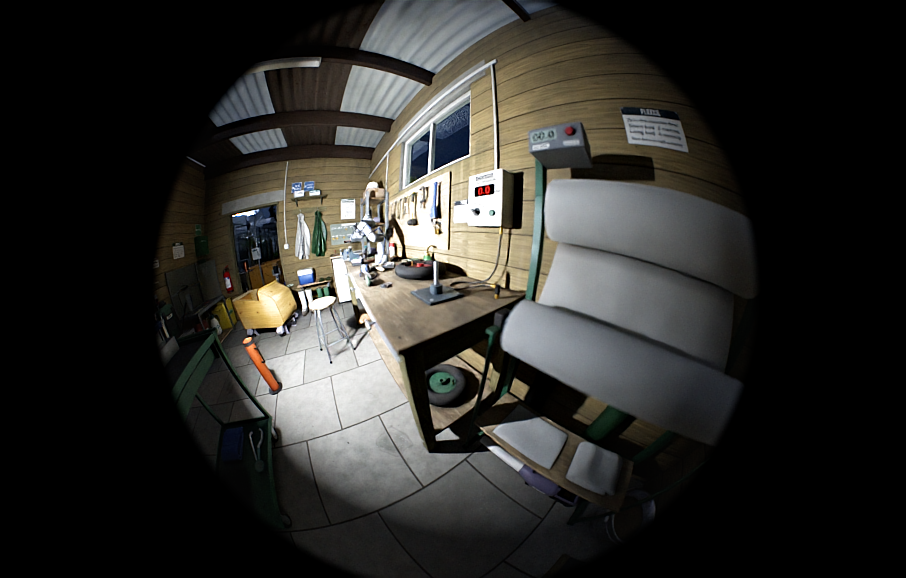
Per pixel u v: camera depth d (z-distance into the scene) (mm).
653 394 130
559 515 235
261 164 1117
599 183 279
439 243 1239
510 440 497
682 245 141
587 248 447
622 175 328
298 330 1705
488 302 688
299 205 2003
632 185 214
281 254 2015
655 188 169
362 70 569
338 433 693
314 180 2024
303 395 870
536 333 339
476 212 761
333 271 2650
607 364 217
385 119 1556
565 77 257
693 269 134
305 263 2402
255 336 1286
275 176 1449
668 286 232
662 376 129
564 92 313
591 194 289
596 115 284
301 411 731
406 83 928
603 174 385
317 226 2278
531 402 701
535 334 340
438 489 485
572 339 285
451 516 334
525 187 660
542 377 643
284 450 391
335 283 2720
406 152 1523
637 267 316
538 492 410
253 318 1201
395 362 1223
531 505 345
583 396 593
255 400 406
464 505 396
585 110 304
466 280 1000
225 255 1113
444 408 862
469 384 1054
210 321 793
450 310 610
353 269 1285
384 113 1448
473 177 744
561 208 360
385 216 2054
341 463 506
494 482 519
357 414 880
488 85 544
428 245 1364
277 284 1571
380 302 654
